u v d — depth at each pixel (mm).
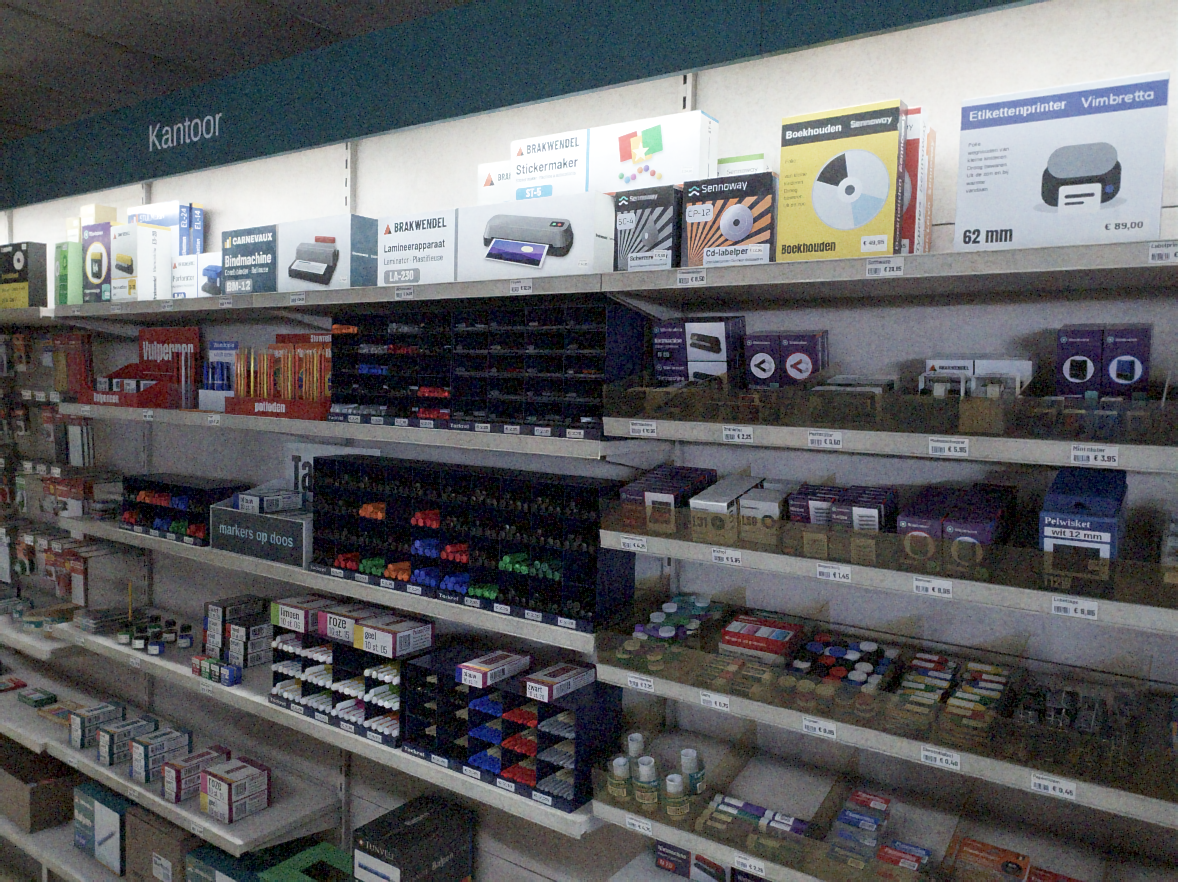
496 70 1583
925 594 1324
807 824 1529
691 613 1733
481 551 1860
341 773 2543
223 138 2060
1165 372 1378
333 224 2092
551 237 1737
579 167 1752
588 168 1741
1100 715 1309
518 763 1839
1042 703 1360
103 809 2781
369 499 2084
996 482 1524
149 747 2594
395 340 2005
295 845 2572
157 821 2633
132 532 2617
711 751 1805
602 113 1956
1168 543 1203
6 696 3247
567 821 1676
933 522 1301
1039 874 1380
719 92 1793
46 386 3499
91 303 2661
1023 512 1501
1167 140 1365
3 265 2981
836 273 1360
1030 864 1423
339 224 2079
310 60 1872
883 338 1624
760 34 1296
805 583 1728
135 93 2970
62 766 3383
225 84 2047
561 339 1861
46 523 3421
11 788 3057
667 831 1594
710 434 1516
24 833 2980
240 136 2022
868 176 1359
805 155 1417
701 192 1518
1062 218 1204
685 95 1815
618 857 2008
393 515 2035
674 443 1869
